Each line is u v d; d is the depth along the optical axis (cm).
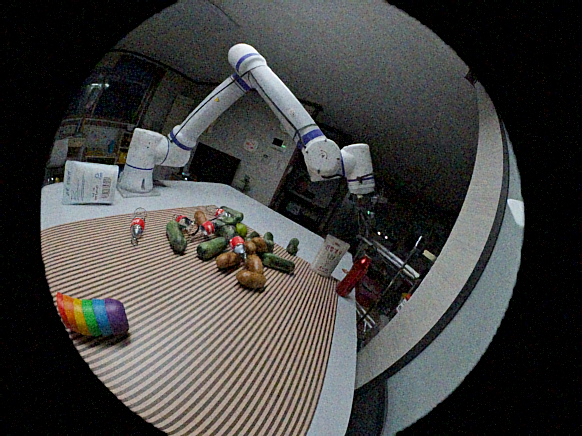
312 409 22.0
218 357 27.8
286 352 35.8
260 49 123.4
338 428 16.8
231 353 30.1
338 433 15.2
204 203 99.5
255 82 49.3
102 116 149.6
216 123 277.3
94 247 30.8
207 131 285.1
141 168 64.7
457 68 30.0
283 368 31.1
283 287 61.2
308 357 36.3
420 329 40.3
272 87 47.1
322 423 18.5
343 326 52.8
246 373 26.9
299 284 67.3
